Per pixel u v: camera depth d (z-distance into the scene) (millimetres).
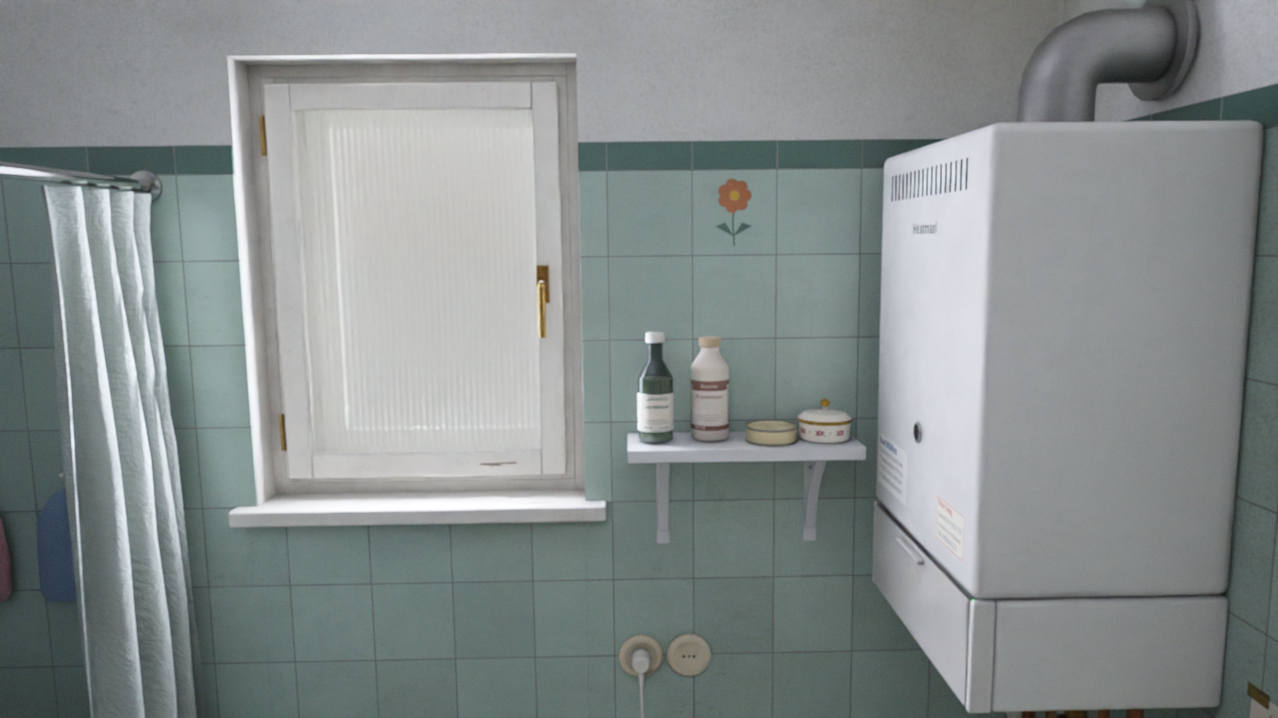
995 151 1018
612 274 1544
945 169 1160
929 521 1242
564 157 1597
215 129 1505
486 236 1598
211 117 1503
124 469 1408
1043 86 1189
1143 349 1050
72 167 1502
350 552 1601
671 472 1593
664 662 1641
